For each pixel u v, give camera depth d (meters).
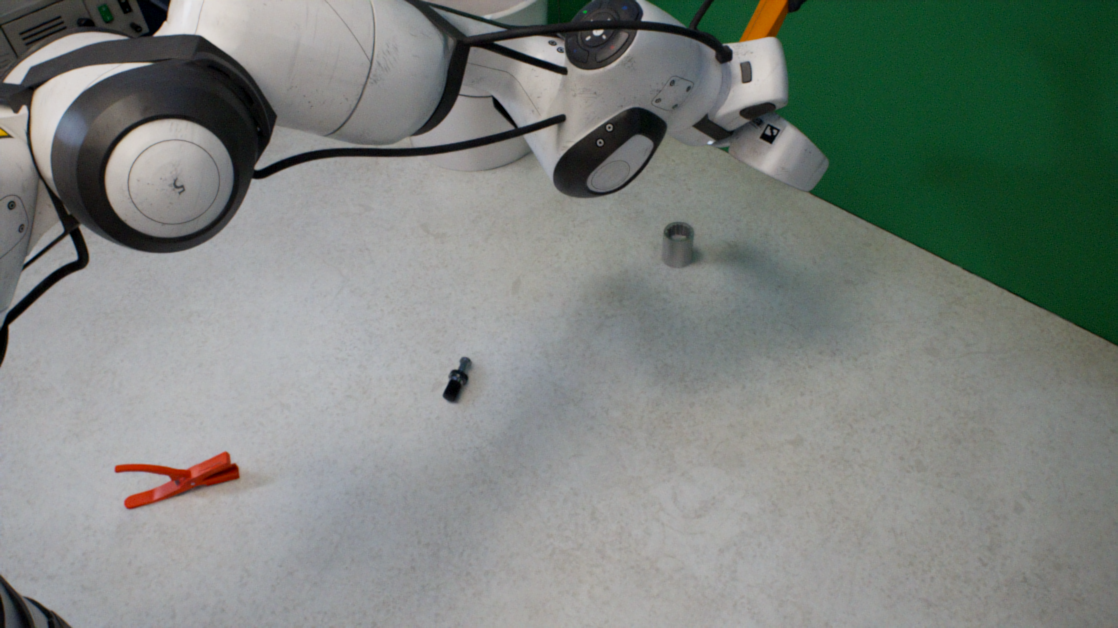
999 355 1.000
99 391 1.012
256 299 1.107
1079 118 0.886
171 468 0.890
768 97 0.747
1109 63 0.835
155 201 0.452
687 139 0.795
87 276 1.148
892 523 0.859
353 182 1.264
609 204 1.209
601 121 0.716
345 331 1.063
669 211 1.194
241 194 0.494
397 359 1.029
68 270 0.543
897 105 1.031
